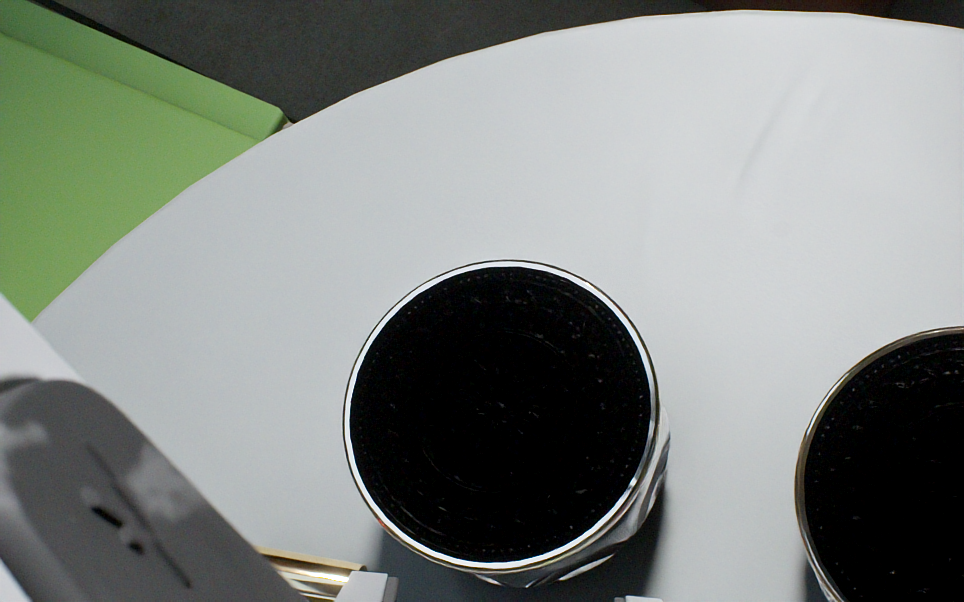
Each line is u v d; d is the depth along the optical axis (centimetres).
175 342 51.4
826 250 47.5
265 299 51.2
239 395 50.3
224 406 50.3
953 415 39.6
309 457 49.1
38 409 6.5
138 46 145.3
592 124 50.6
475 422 42.3
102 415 7.1
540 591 46.1
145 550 6.6
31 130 88.9
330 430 49.2
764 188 48.6
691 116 49.9
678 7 134.4
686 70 50.4
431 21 139.3
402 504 42.1
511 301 43.2
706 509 45.8
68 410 6.8
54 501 6.1
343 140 52.4
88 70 89.5
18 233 86.9
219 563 7.1
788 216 48.1
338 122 52.7
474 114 51.6
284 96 140.2
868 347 46.3
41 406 6.6
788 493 45.5
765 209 48.4
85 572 5.8
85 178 87.1
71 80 89.4
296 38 141.8
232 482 49.4
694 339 47.5
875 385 40.3
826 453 40.0
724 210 48.7
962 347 40.1
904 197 47.5
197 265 52.1
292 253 51.5
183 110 87.2
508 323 43.0
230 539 7.3
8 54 90.9
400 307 43.9
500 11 138.1
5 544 5.7
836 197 48.0
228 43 143.3
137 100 87.9
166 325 51.6
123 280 52.5
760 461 45.9
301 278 51.1
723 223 48.5
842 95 49.0
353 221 51.3
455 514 41.6
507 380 42.5
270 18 143.1
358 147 52.2
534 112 51.2
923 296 46.4
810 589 44.5
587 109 50.8
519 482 41.5
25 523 5.7
